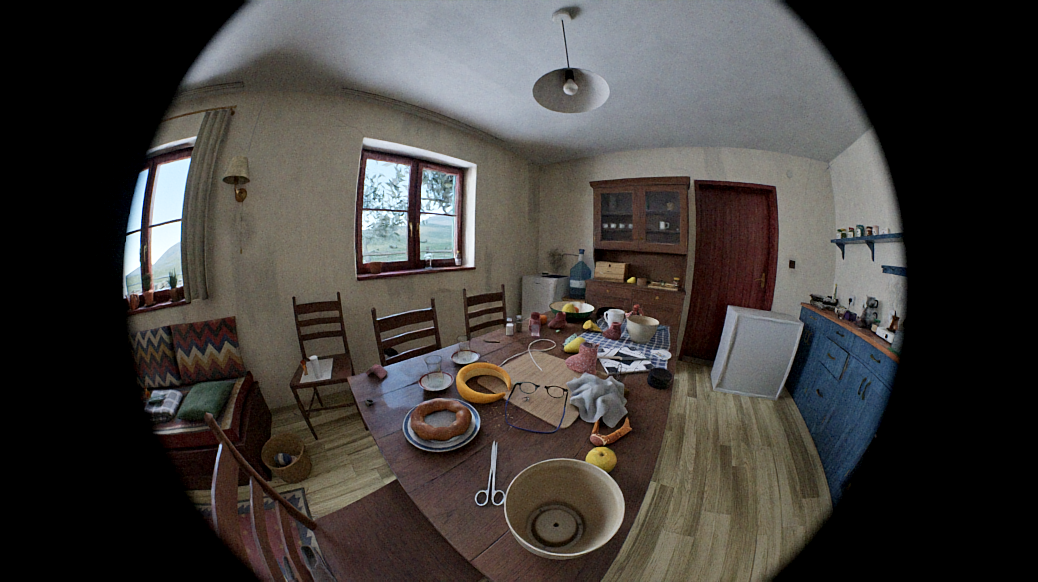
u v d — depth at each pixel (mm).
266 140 677
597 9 488
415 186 1908
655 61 754
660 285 1879
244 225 712
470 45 817
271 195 835
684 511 507
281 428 789
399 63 859
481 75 1122
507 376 653
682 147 1744
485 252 2443
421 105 1408
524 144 2315
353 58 672
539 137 2120
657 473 804
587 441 414
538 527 210
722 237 1746
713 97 843
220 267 591
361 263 1613
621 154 2233
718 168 1533
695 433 1010
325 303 1198
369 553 203
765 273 1428
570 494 261
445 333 2155
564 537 188
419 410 451
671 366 703
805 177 792
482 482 311
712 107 954
